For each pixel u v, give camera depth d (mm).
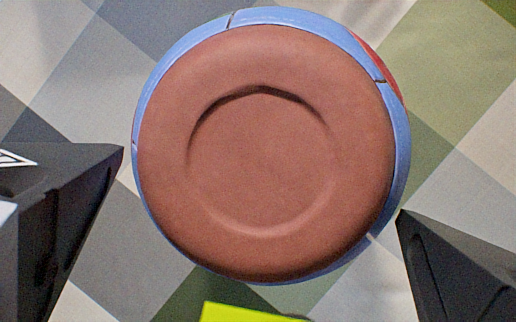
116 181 237
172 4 228
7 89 238
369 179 100
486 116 221
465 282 95
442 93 222
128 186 237
